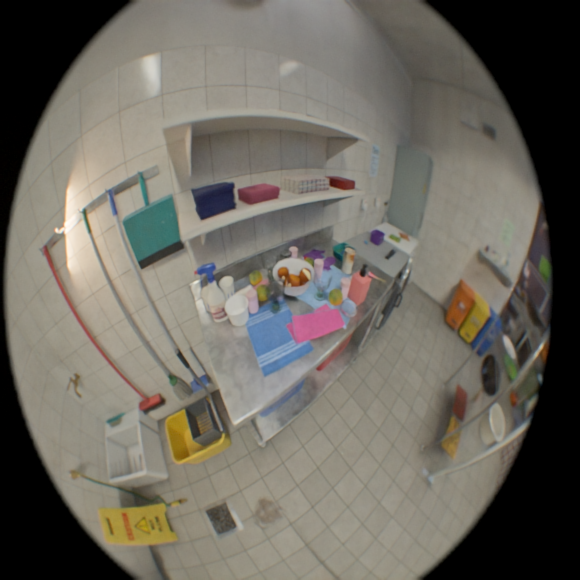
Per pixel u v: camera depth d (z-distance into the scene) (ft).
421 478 1.902
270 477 2.867
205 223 1.606
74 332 1.325
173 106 1.288
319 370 4.207
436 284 6.374
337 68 2.041
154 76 0.872
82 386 1.575
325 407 4.093
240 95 1.701
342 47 1.727
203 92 1.407
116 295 1.716
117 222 1.396
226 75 1.416
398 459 2.586
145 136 1.265
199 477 2.669
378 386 4.268
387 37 1.626
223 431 2.790
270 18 1.000
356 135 2.132
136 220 1.537
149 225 1.700
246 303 2.541
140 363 2.573
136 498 1.588
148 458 2.153
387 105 3.295
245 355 2.115
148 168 1.494
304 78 1.958
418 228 6.222
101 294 1.632
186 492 2.291
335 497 2.355
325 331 2.297
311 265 3.227
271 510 2.262
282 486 2.700
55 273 0.796
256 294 2.506
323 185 2.509
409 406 3.544
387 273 3.574
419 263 7.125
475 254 3.827
